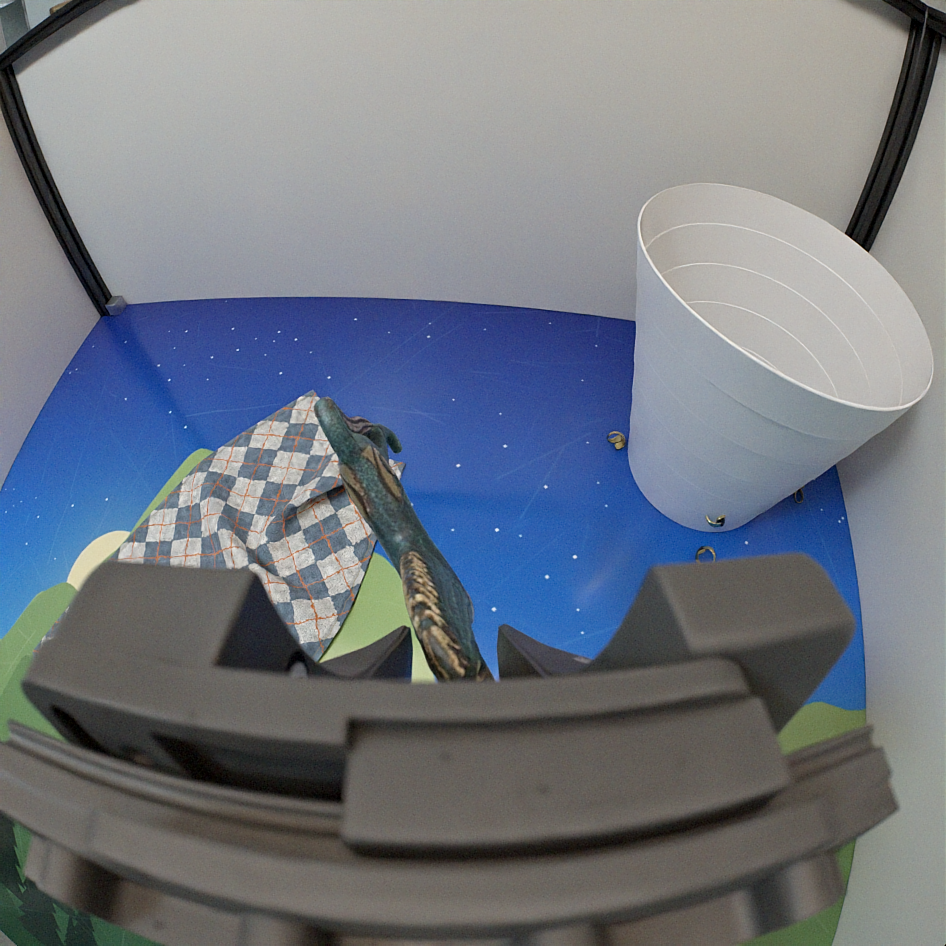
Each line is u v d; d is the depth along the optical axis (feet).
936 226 1.034
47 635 1.482
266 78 1.422
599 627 1.548
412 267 2.210
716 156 1.487
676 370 1.156
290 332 2.295
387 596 1.623
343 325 2.299
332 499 1.801
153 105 1.464
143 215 1.993
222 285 2.403
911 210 1.160
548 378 2.089
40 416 2.123
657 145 1.517
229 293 2.450
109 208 1.936
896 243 1.303
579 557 1.677
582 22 1.163
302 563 1.672
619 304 2.208
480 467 1.872
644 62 1.246
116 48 1.165
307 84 1.456
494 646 1.530
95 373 2.256
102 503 1.824
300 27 1.239
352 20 1.225
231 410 2.056
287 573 1.653
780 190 1.518
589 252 2.000
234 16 1.161
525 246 2.031
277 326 2.324
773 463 1.148
